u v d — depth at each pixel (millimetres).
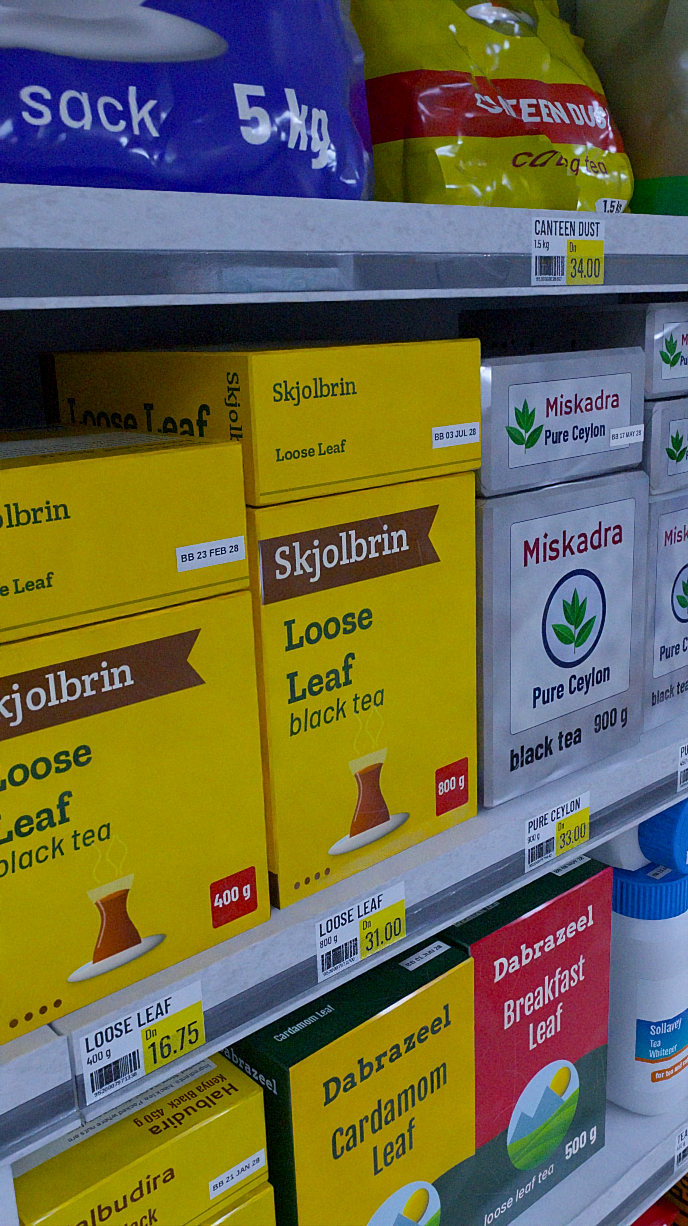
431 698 617
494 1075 737
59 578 448
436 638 612
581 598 687
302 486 526
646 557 725
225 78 466
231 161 470
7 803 450
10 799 451
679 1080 879
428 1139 683
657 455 722
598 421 679
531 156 616
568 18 830
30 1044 470
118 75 440
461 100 594
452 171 600
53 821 465
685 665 798
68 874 475
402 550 582
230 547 499
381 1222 664
